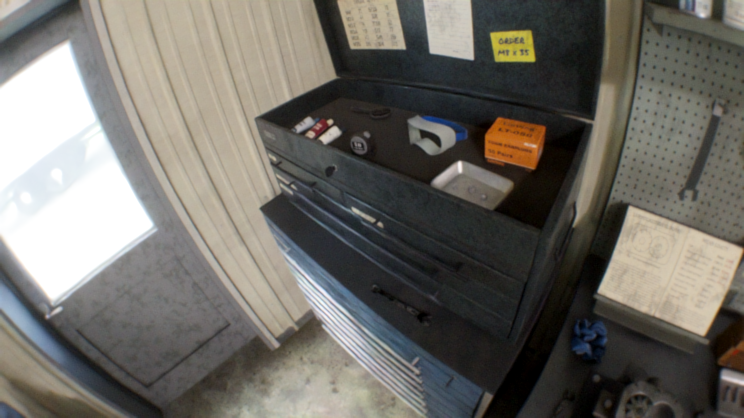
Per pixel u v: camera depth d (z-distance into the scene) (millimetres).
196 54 970
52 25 585
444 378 629
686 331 434
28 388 482
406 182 563
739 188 363
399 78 1049
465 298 602
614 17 513
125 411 891
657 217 541
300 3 1228
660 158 522
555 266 706
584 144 550
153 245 1125
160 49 859
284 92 1311
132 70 800
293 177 917
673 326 464
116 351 1006
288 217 1099
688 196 487
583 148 539
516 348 557
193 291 1338
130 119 826
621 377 473
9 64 477
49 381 586
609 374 493
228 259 1294
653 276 538
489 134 671
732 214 391
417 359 669
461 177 675
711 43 328
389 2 900
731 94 327
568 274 952
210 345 1453
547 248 389
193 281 1330
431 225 570
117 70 745
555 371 555
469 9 729
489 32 730
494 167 689
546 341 1185
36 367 543
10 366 428
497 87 814
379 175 618
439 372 629
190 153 1052
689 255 473
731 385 278
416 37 915
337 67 1265
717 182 411
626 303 586
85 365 821
